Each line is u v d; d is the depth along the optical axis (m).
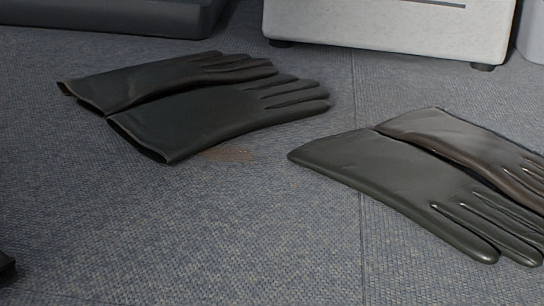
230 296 0.477
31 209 0.550
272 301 0.476
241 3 1.107
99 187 0.589
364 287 0.496
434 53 0.907
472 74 0.905
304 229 0.557
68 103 0.732
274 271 0.506
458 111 0.791
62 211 0.552
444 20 0.886
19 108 0.713
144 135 0.656
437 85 0.858
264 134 0.701
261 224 0.559
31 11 0.928
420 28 0.894
